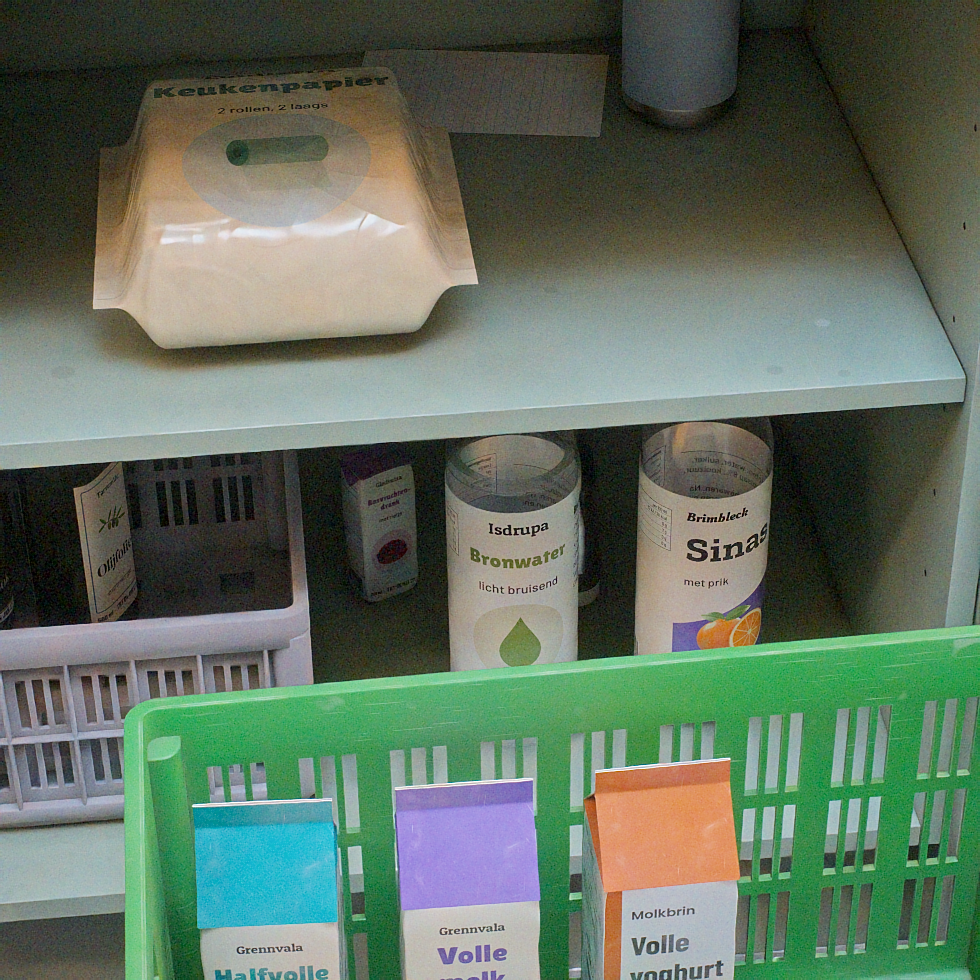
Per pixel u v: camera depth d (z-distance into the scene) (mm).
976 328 1454
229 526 1906
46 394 1477
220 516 1968
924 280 1563
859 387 1475
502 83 1793
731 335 1519
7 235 1628
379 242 1444
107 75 1812
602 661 1271
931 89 1514
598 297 1556
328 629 1852
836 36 1755
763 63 1814
